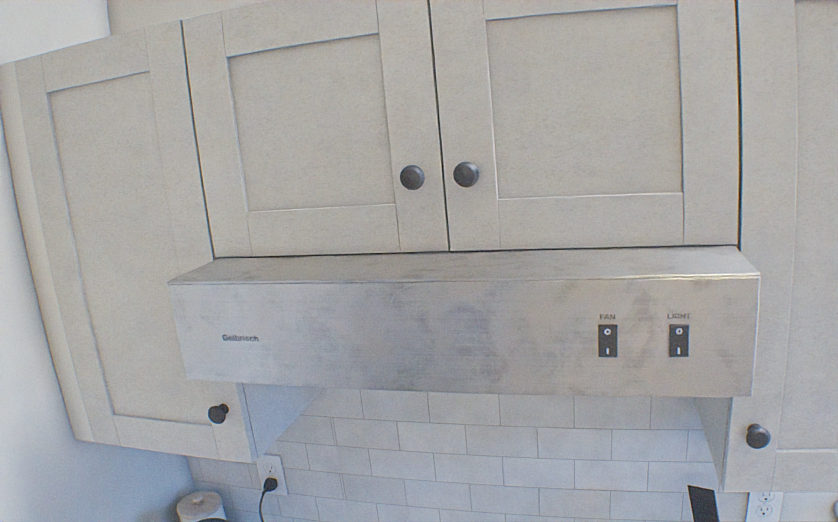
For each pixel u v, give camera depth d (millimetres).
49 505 1078
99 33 1239
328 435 1379
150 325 1032
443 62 788
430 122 813
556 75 765
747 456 818
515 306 712
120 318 1047
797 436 801
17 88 978
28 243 1057
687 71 716
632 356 692
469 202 828
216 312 820
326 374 800
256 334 812
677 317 668
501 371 737
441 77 794
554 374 721
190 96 896
